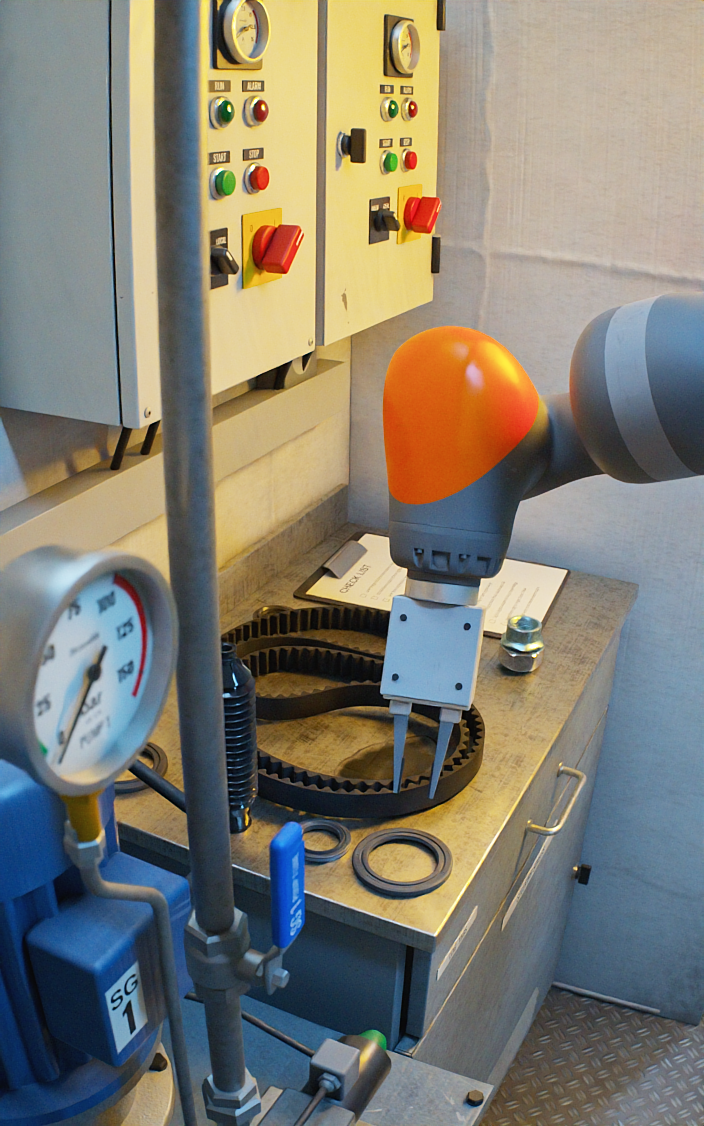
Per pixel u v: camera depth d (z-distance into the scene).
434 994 0.924
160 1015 0.644
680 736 1.508
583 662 1.226
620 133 1.224
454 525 0.844
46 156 0.781
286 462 1.421
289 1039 0.694
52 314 0.837
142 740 0.407
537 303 1.368
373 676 1.181
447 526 0.845
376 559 1.468
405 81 1.134
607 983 1.752
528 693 1.165
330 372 1.371
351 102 1.033
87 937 0.592
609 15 1.164
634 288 1.298
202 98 0.387
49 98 0.758
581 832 1.534
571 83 1.225
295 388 1.296
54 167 0.781
